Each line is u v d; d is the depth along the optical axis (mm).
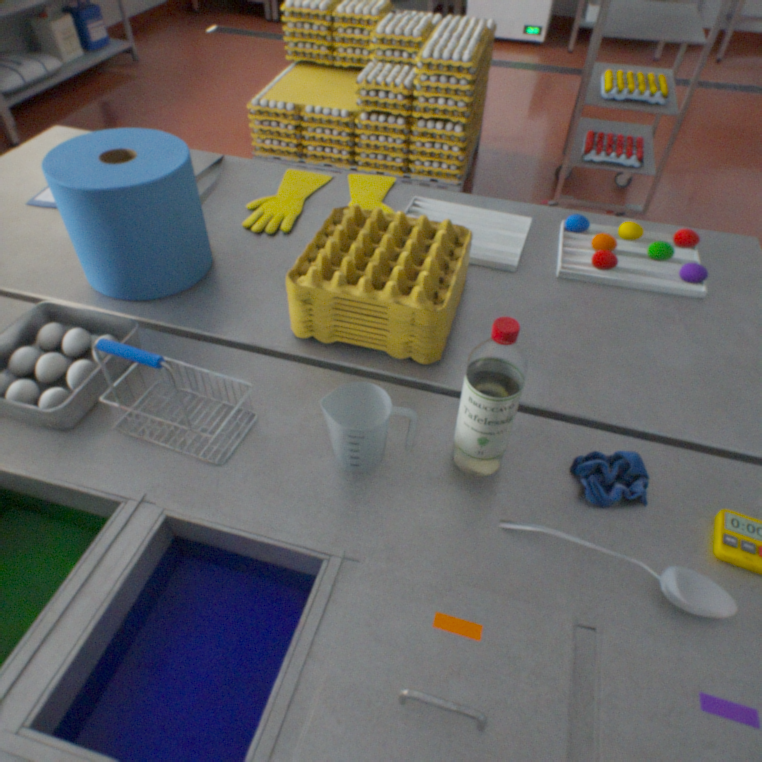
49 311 1094
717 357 1108
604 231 1391
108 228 1071
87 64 4336
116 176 1051
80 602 750
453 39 2867
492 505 864
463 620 735
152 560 828
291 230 1393
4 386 965
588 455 908
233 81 4559
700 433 974
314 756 630
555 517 853
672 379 1063
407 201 1506
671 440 975
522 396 1024
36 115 3985
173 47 5080
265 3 5584
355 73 3454
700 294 1230
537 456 931
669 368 1083
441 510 856
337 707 663
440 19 3333
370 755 632
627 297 1235
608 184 3499
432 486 885
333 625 735
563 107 4343
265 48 5141
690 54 5252
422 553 807
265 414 980
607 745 645
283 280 1250
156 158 1106
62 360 1010
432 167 3106
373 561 788
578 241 1380
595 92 2817
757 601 773
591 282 1271
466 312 1188
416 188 1557
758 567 790
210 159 1645
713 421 993
